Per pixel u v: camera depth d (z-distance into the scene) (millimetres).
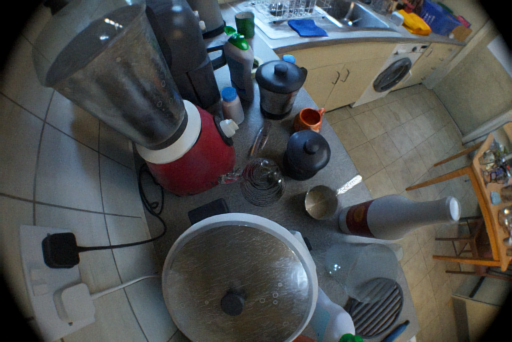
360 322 315
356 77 1041
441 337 812
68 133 220
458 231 1176
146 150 253
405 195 1318
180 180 315
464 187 1326
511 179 584
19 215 94
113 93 119
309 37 622
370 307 317
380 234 240
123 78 116
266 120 483
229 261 212
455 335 776
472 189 1314
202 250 219
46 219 135
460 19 715
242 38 320
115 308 182
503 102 814
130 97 137
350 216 337
